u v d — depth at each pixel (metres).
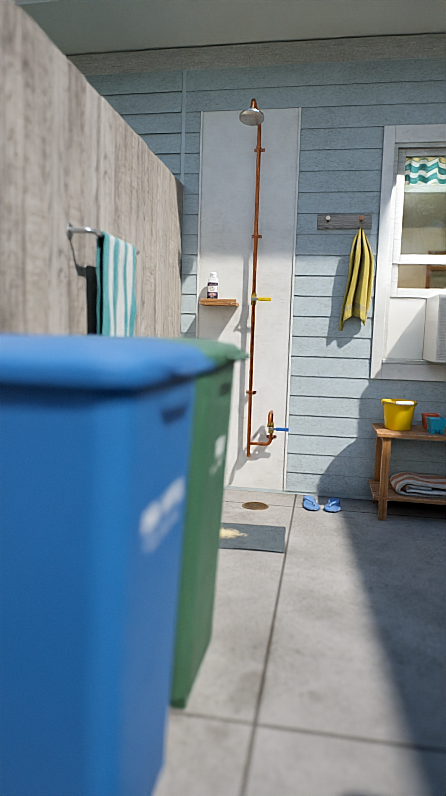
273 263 3.240
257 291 3.274
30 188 1.606
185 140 3.251
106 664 0.804
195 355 1.046
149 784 1.064
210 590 1.574
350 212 3.130
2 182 1.466
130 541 0.804
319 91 3.093
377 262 3.125
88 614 0.783
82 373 0.709
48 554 0.778
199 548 1.347
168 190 2.980
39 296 1.690
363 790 1.155
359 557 2.410
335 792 1.148
